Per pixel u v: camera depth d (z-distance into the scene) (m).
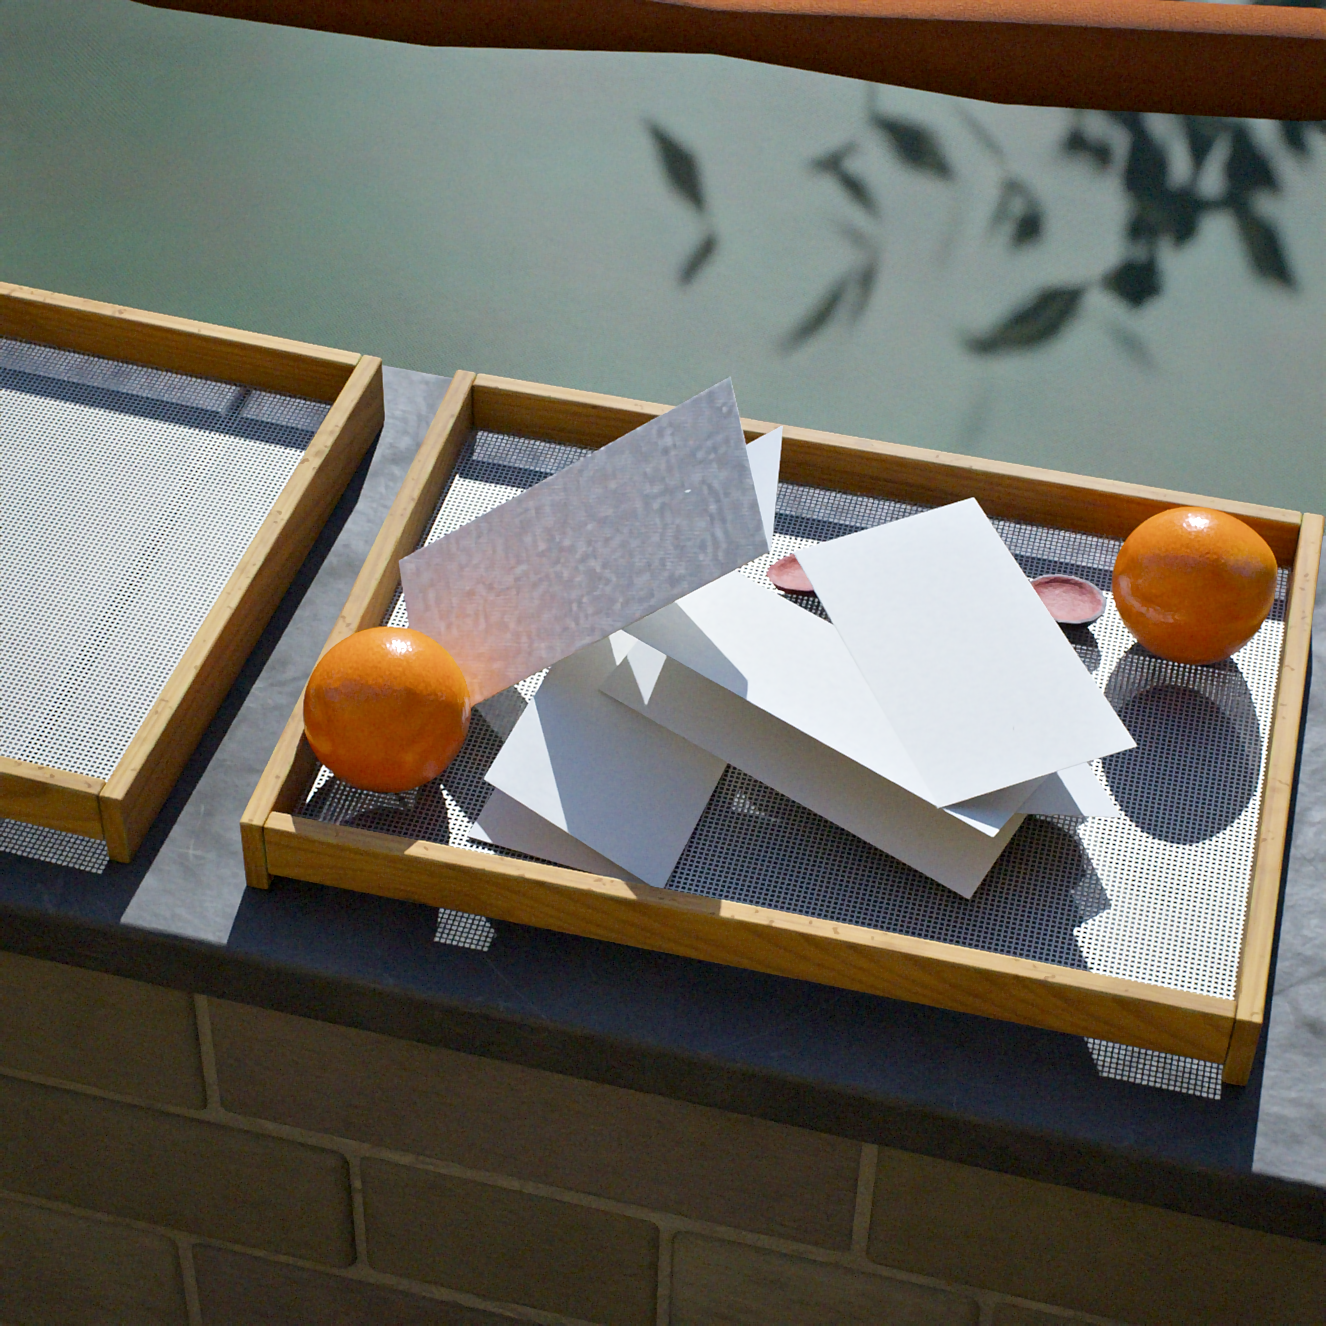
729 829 1.456
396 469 1.652
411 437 1.672
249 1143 1.533
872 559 1.519
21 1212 1.639
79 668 1.507
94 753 1.486
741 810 1.466
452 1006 1.377
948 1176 1.405
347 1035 1.456
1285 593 1.567
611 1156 1.467
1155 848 1.431
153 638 1.524
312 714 1.408
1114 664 1.525
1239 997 1.327
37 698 1.514
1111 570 1.578
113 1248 1.638
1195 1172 1.318
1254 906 1.366
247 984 1.405
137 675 1.504
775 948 1.359
